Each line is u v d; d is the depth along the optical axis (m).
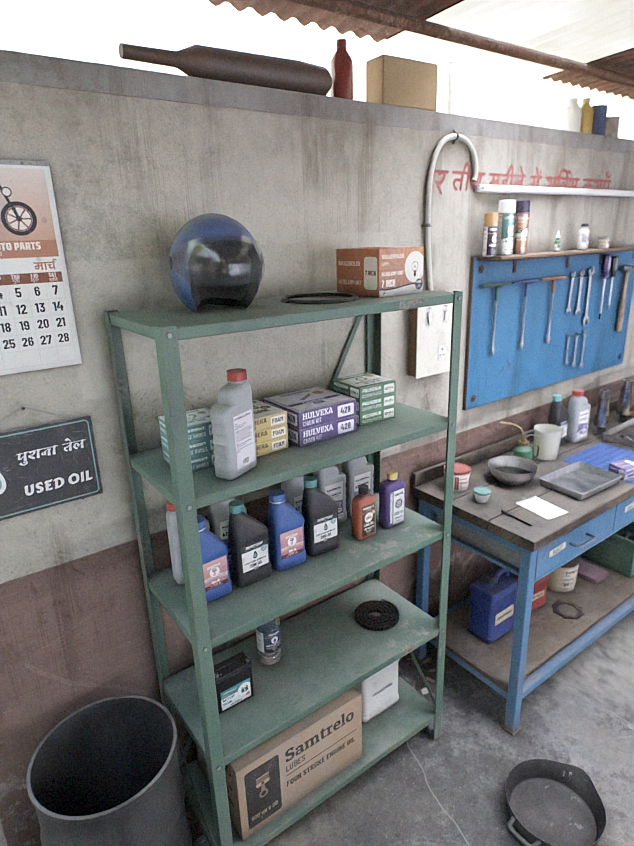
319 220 1.711
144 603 1.665
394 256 1.541
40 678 1.528
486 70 2.347
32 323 1.303
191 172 1.447
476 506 2.070
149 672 1.733
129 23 1.520
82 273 1.350
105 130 1.306
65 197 1.290
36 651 1.504
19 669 1.488
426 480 2.270
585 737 2.085
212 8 1.637
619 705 2.220
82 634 1.571
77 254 1.333
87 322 1.383
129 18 1.517
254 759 1.599
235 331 1.200
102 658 1.625
